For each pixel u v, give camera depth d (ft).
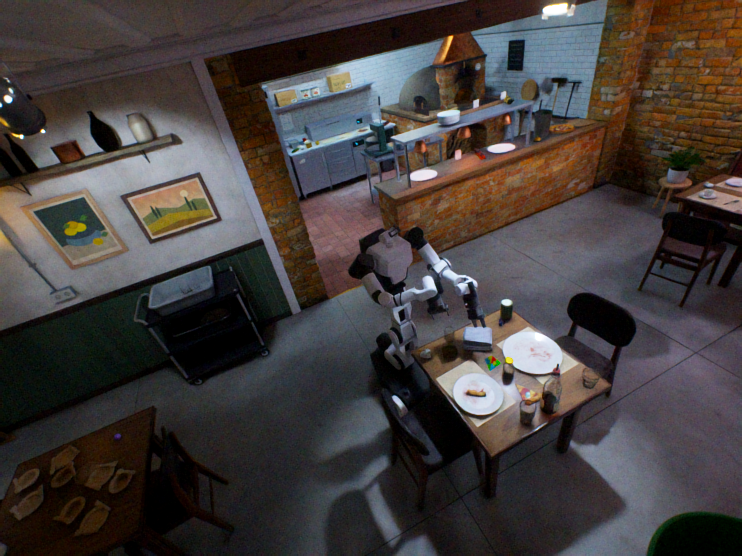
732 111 12.114
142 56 7.927
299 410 9.773
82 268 9.655
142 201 9.410
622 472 7.189
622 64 13.833
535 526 6.726
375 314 12.421
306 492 7.979
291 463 8.589
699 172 13.641
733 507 6.430
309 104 21.951
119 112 8.345
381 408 9.366
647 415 8.005
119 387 11.765
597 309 7.504
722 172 12.985
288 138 22.433
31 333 9.913
